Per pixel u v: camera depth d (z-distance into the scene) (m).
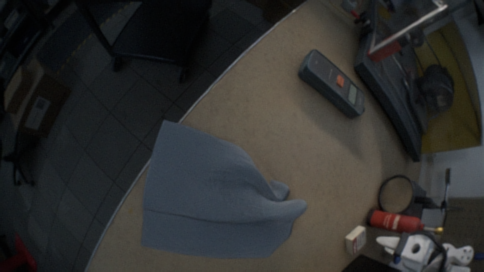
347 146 0.276
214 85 0.229
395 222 0.200
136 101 0.957
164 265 0.175
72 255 0.632
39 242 0.501
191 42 0.894
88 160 0.818
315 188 0.247
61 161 0.742
